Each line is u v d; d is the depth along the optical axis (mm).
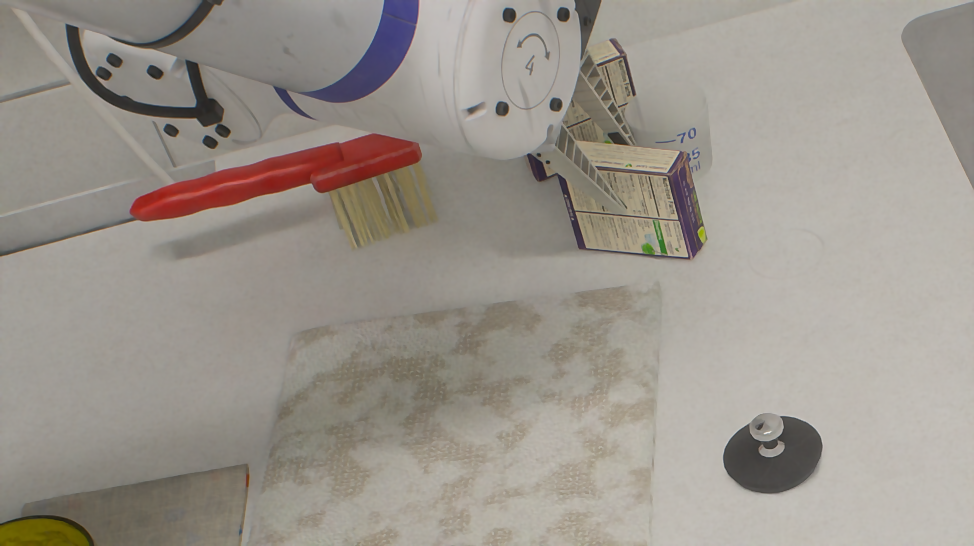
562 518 1245
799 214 1421
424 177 1518
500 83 1004
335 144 1443
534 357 1349
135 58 1050
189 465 1343
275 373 1393
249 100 1062
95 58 1074
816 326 1341
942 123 1464
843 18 1573
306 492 1295
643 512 1235
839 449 1261
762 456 1250
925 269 1362
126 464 1354
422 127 1017
